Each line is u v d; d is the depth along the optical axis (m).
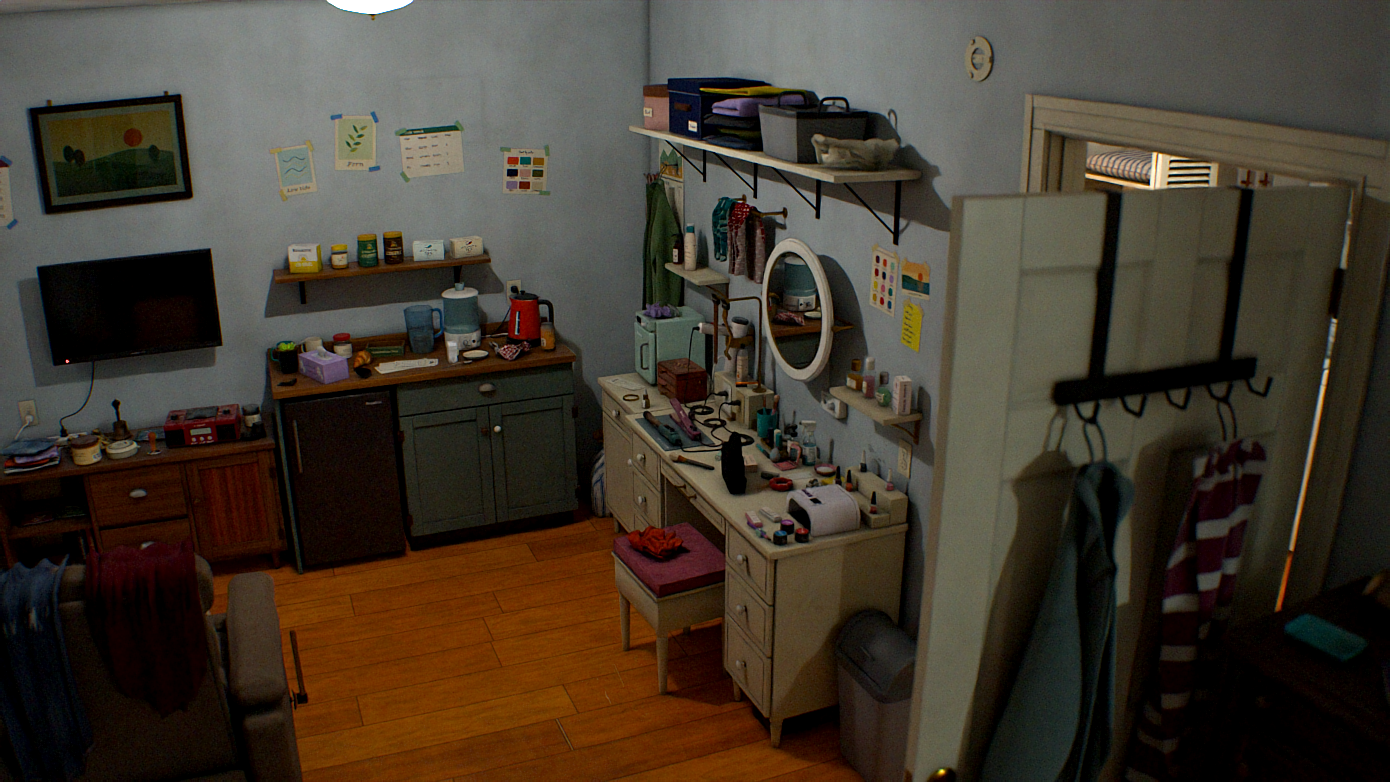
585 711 3.701
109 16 4.059
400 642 4.103
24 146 4.064
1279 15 1.937
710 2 4.339
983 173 2.880
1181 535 1.827
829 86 3.566
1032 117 2.644
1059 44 2.529
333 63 4.484
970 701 1.877
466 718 3.646
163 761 2.675
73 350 4.268
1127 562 1.910
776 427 4.124
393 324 4.928
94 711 2.515
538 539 4.970
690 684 3.866
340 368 4.445
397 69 4.602
